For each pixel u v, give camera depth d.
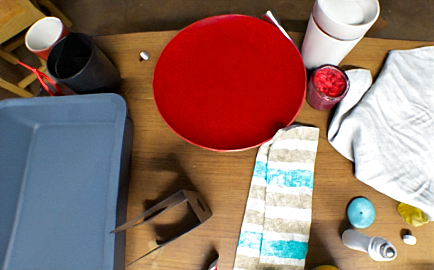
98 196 0.375
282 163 0.368
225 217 0.359
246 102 0.398
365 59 0.417
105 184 0.380
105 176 0.384
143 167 0.388
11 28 0.953
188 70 0.420
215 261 0.326
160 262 0.346
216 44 0.431
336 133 0.376
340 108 0.364
